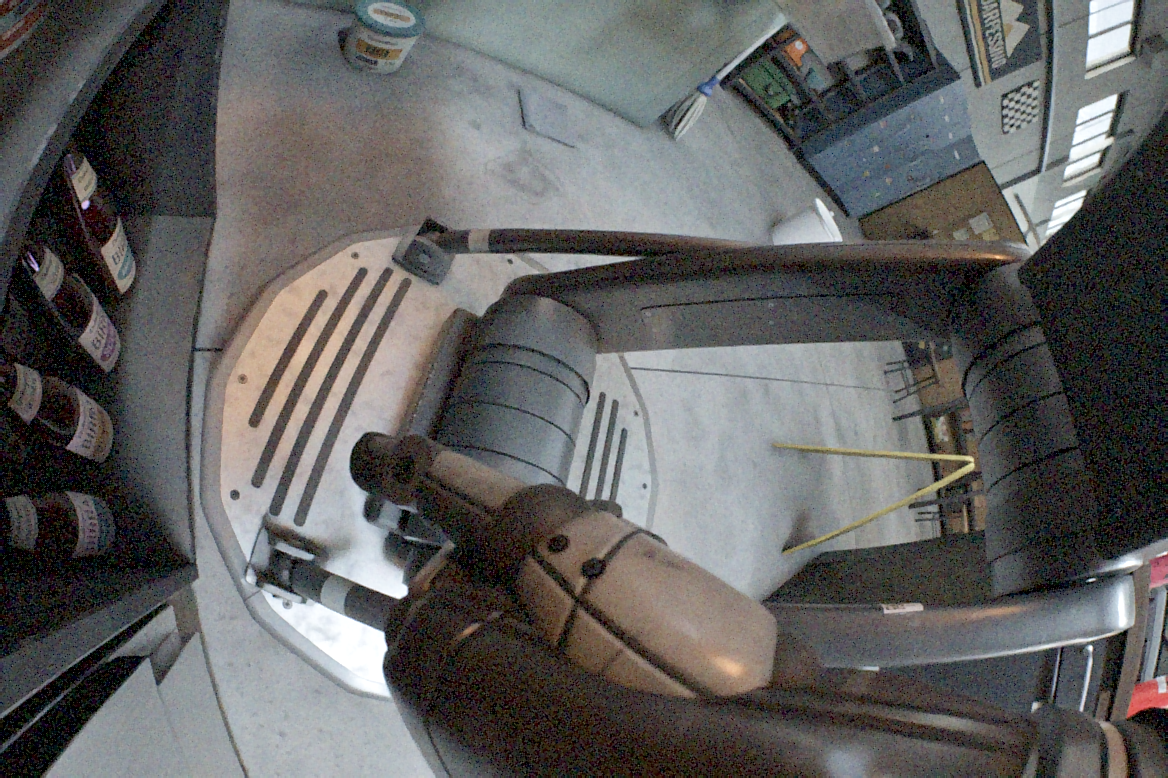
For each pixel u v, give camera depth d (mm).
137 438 299
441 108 818
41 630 55
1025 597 119
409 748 468
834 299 288
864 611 160
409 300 403
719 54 1035
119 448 282
